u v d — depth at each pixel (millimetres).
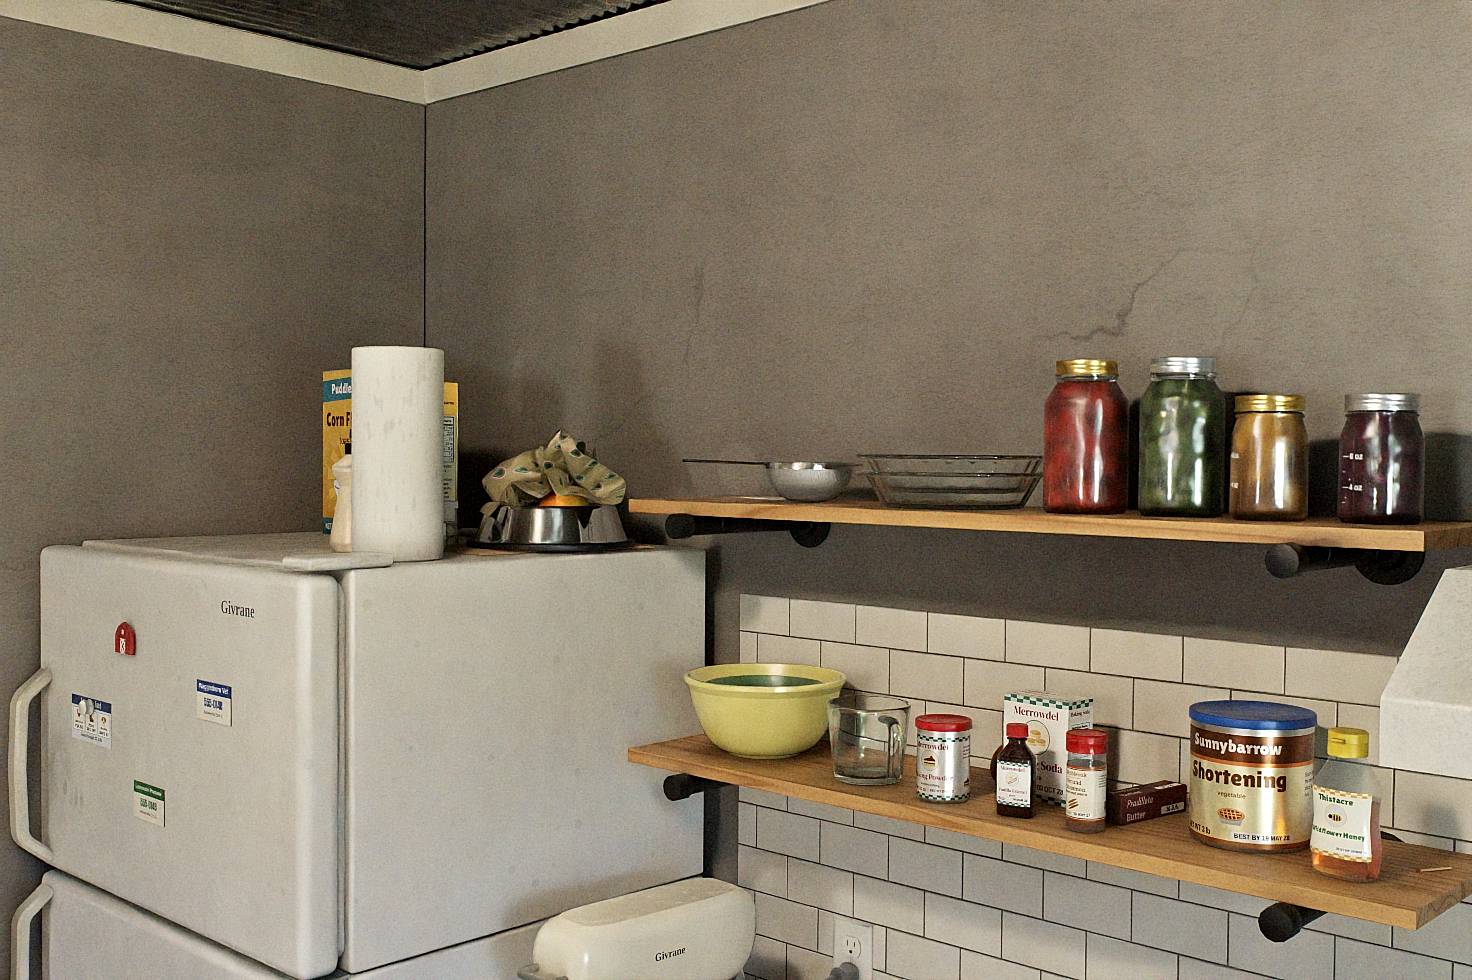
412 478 1945
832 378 2161
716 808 2331
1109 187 1855
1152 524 1548
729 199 2294
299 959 1791
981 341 1986
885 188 2091
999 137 1963
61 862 2242
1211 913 1776
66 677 2220
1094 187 1869
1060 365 1701
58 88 2324
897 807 1777
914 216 2058
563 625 2071
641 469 2436
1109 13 1852
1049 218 1914
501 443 2682
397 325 2789
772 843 2250
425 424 1955
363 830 1842
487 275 2703
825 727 2043
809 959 2204
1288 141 1701
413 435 1944
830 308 2161
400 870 1884
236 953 1928
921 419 2055
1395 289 1624
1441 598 1272
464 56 2707
